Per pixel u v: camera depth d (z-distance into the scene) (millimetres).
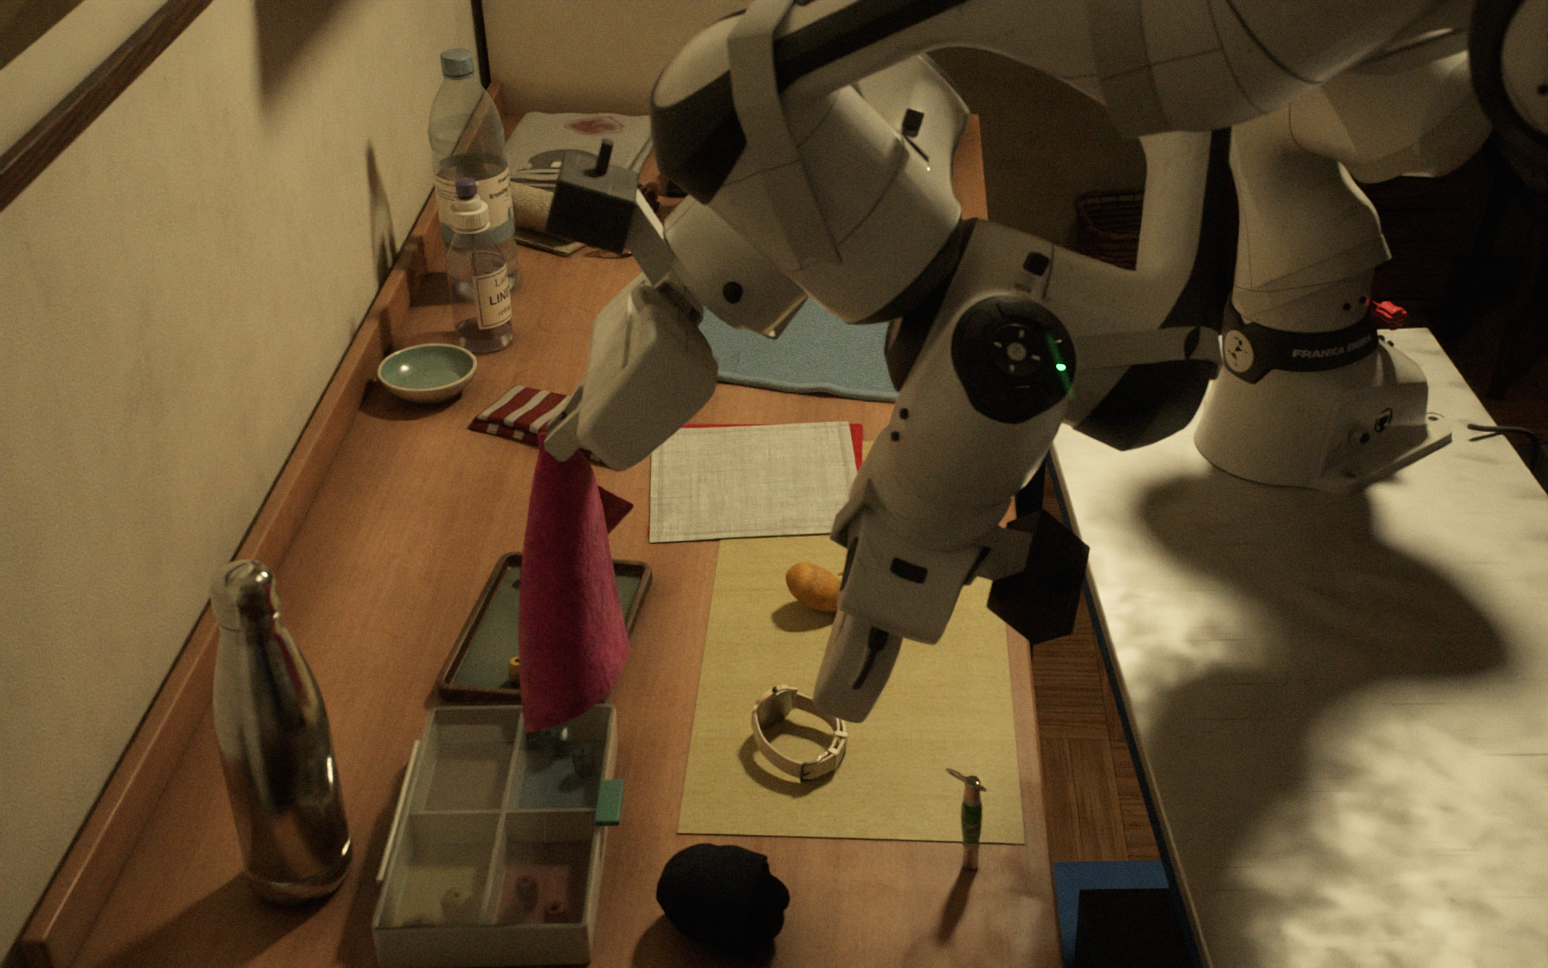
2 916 1190
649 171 2326
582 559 1159
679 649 1480
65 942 1206
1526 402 3510
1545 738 1316
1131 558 1512
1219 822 1248
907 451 1001
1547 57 662
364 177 1950
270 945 1225
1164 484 1606
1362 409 1588
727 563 1580
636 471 1715
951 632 1489
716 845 1222
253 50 1618
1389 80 1379
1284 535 1535
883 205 936
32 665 1218
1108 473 1624
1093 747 2702
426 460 1741
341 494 1693
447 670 1440
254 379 1619
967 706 1409
